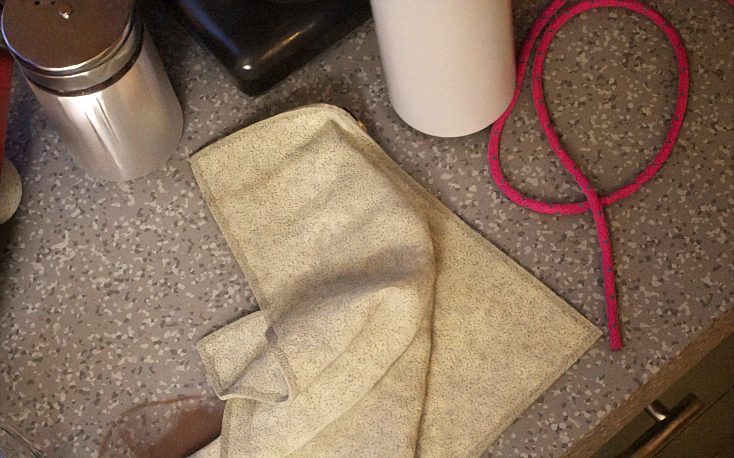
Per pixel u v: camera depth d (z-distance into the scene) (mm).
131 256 814
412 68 762
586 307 773
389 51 764
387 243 780
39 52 741
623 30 837
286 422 745
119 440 772
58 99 762
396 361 762
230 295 798
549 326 768
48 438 777
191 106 849
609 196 791
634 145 807
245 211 815
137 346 792
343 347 743
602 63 830
